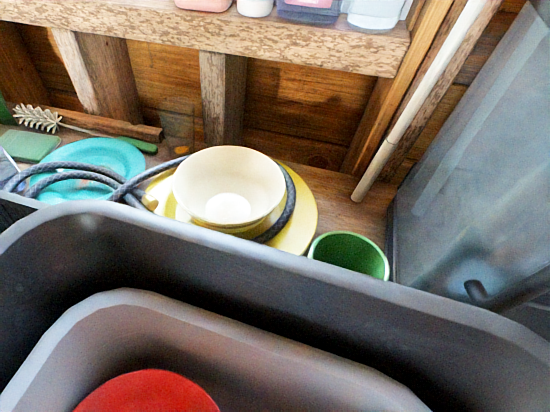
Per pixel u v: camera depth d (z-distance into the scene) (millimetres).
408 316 194
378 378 216
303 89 579
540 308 357
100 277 288
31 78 745
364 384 214
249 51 421
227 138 579
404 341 212
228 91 503
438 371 220
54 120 578
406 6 377
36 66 749
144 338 288
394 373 245
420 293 193
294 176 463
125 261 271
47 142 560
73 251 257
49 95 810
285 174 448
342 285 197
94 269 279
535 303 358
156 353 307
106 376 295
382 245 433
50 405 237
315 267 205
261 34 399
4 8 493
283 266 206
